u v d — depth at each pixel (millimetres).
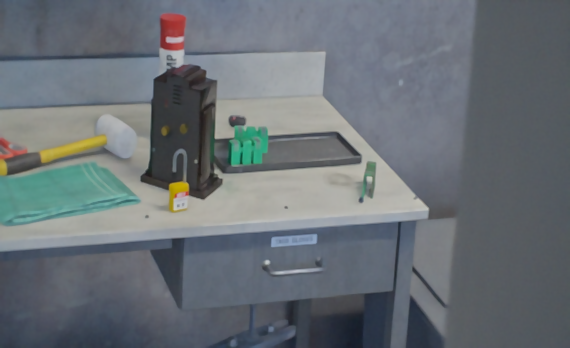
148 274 3389
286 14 3333
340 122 3246
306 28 3362
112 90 3210
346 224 2776
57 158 2896
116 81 3208
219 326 3498
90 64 3174
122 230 2610
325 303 3590
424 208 2834
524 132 208
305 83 3380
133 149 2924
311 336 3602
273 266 2763
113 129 2913
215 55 3278
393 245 2850
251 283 2756
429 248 3263
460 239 236
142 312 3411
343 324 3627
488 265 221
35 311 3310
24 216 2602
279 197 2817
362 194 2854
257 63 3321
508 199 213
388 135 3522
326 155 3037
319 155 3033
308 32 3366
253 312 3267
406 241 2874
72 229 2594
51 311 3324
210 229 2672
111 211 2682
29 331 3318
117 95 3218
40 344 3337
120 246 2653
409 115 3528
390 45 3455
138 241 2663
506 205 214
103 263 3339
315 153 3042
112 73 3199
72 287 3327
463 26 3514
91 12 3161
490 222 220
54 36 3145
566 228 201
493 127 218
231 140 2931
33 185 2721
